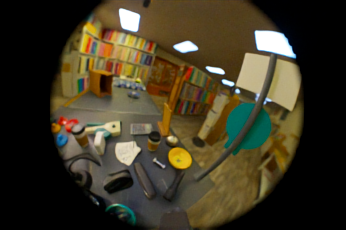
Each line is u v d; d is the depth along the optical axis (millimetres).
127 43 2446
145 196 153
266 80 121
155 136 335
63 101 893
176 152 387
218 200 588
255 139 146
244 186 761
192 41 2174
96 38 1507
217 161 211
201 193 204
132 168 234
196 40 2024
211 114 1563
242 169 1196
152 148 339
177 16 1144
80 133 159
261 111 144
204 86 3177
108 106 534
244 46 1224
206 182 258
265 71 131
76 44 737
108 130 312
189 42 2293
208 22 1070
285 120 1592
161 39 2624
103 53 2094
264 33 543
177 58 4747
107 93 714
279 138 1352
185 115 3321
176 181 225
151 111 755
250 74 170
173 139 436
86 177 91
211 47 2096
